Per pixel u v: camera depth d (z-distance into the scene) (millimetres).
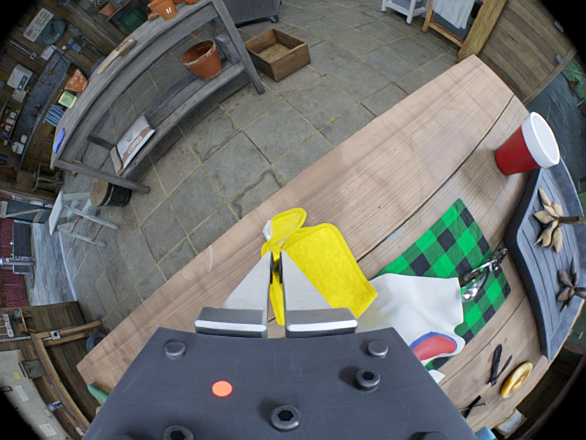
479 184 228
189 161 1284
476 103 240
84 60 1248
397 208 253
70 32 692
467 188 233
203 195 1222
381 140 270
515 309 179
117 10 885
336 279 248
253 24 1439
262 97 1248
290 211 210
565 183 139
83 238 1167
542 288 158
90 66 1407
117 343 318
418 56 1075
